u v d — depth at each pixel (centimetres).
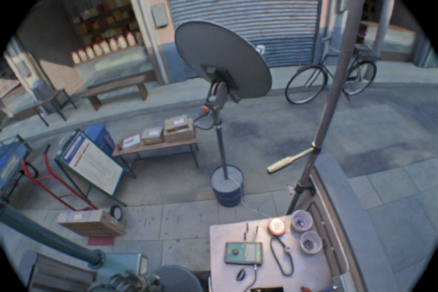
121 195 202.0
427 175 157.6
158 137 183.5
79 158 150.3
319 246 70.2
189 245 154.5
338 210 61.7
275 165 58.5
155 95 343.8
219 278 71.0
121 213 181.0
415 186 153.1
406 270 103.4
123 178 220.5
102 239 163.8
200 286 110.4
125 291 39.0
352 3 28.7
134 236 165.0
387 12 201.2
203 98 309.2
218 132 118.9
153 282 52.6
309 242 74.6
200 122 282.2
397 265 109.0
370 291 40.5
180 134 181.6
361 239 52.5
